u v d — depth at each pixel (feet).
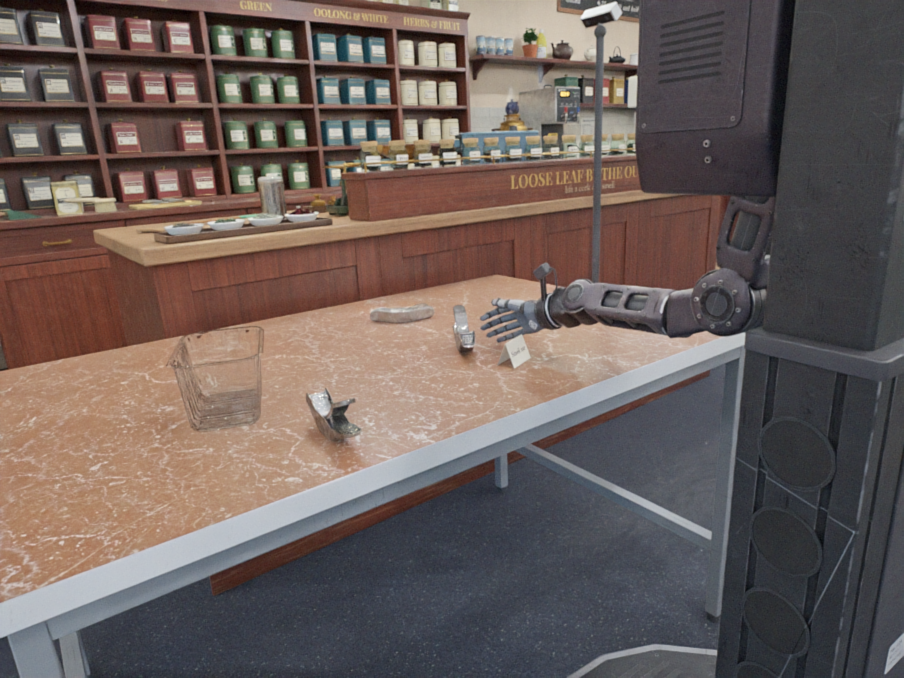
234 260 4.884
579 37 16.995
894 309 1.509
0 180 9.450
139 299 5.193
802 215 1.555
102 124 10.583
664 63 1.904
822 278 1.546
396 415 2.924
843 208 1.473
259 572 5.539
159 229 5.438
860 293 1.480
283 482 2.362
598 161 4.685
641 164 2.092
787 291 1.626
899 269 1.476
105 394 3.391
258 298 5.086
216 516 2.155
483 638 4.710
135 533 2.078
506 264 6.701
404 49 13.226
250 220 5.082
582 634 4.700
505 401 3.024
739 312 2.544
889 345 1.529
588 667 3.401
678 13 1.833
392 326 4.470
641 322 3.064
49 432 2.928
